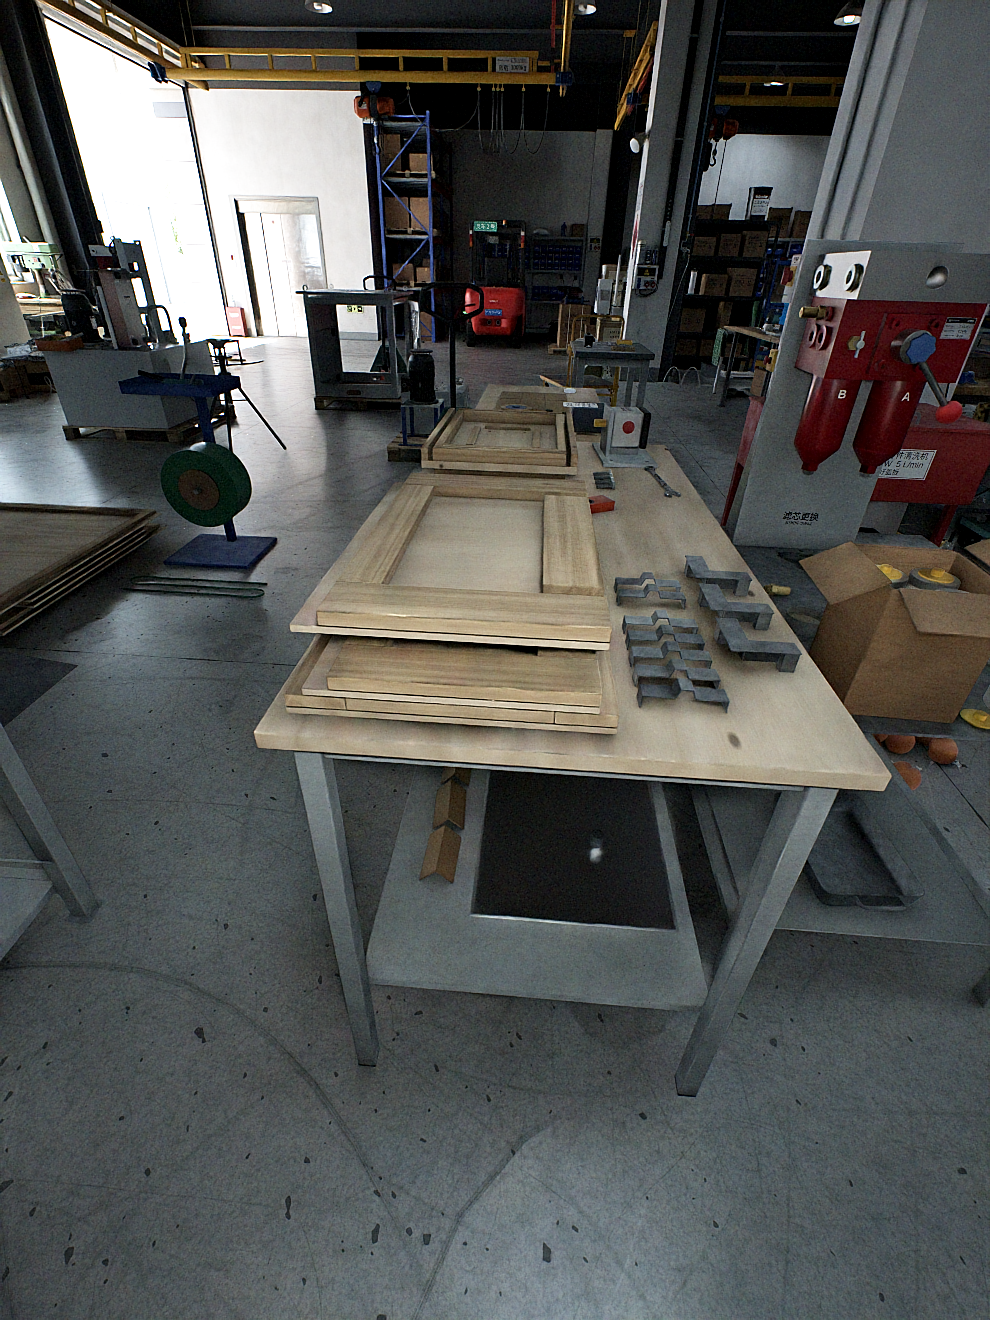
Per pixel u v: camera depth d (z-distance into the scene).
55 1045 1.181
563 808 1.401
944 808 1.777
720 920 1.448
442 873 1.212
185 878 1.510
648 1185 1.021
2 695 2.097
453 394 4.115
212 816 1.682
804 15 9.895
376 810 1.716
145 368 4.864
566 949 1.108
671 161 7.539
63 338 4.875
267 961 1.335
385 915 1.158
